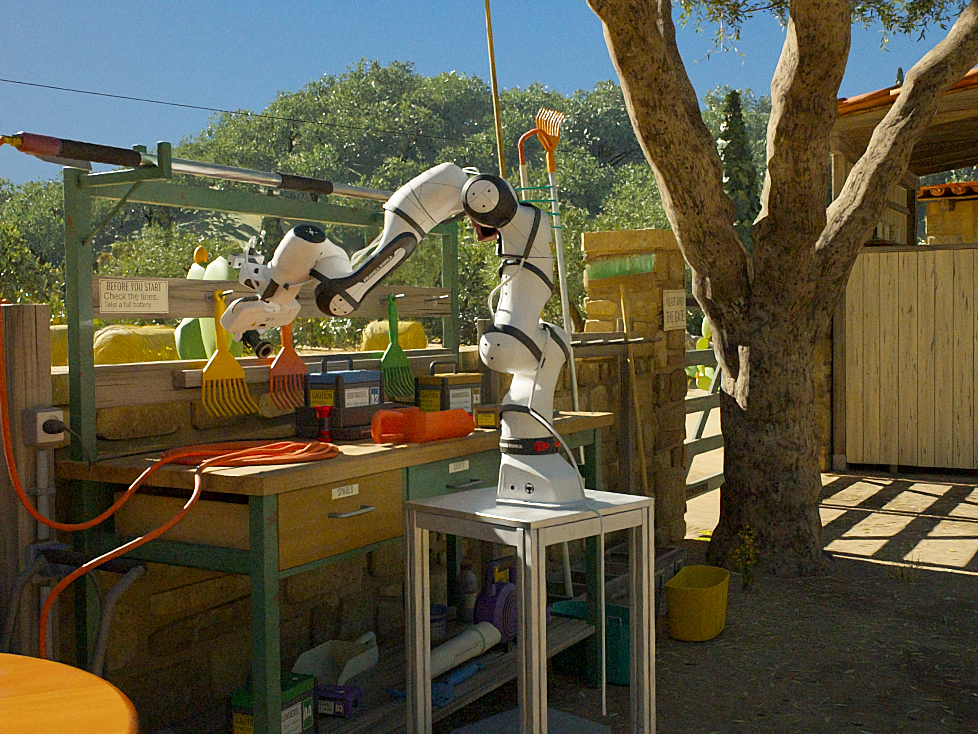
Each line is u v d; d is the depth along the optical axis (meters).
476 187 2.340
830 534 5.971
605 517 2.347
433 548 3.883
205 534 2.342
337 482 2.386
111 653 2.664
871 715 3.253
